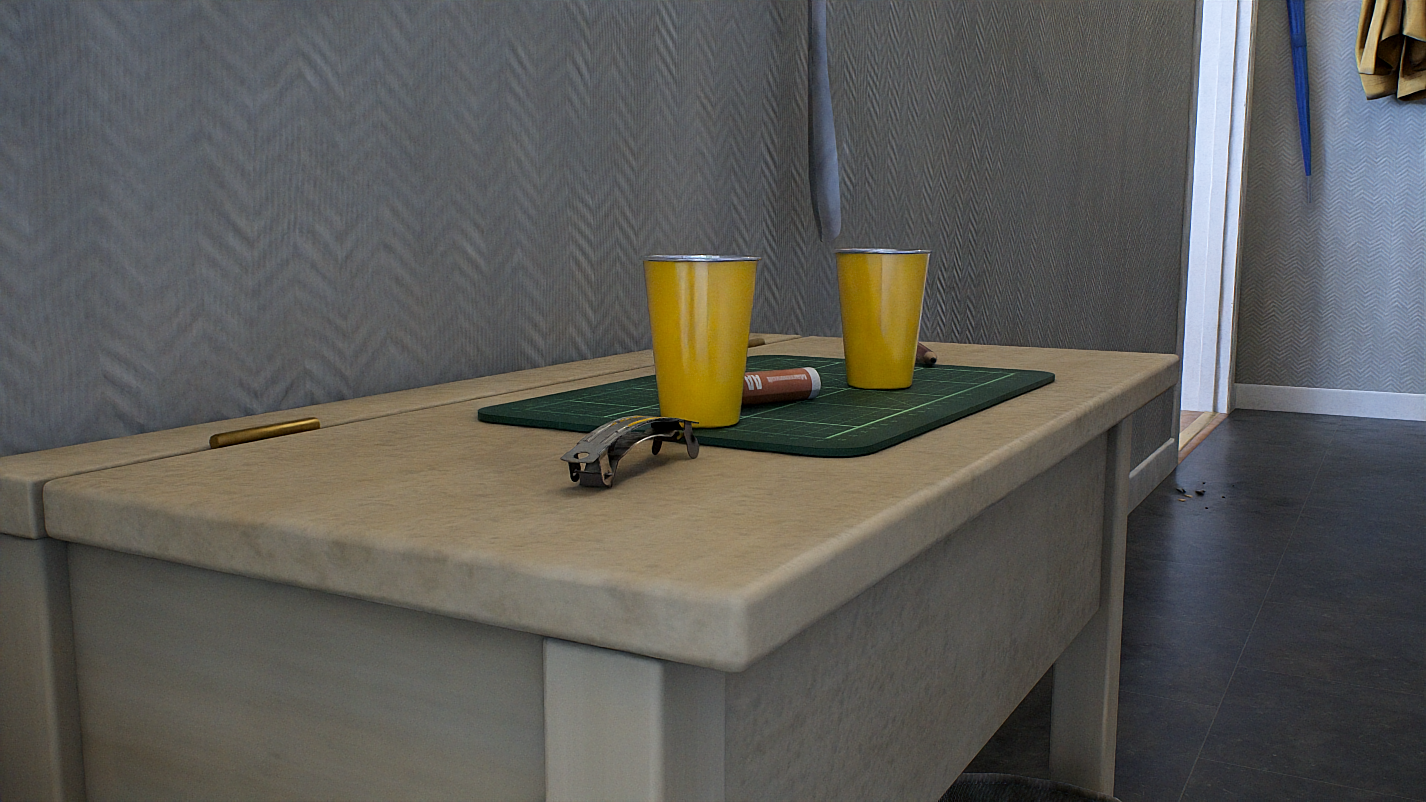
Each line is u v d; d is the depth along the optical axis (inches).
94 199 19.21
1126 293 87.67
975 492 17.01
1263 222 141.42
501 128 27.48
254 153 21.76
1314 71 137.02
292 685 15.12
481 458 17.52
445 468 16.81
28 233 18.34
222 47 21.03
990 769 49.65
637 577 11.78
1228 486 102.42
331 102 23.19
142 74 19.76
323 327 23.42
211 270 21.16
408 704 14.21
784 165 39.69
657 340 19.09
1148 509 94.26
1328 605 70.81
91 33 18.97
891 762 18.84
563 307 29.96
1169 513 92.98
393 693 14.31
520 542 12.96
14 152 18.07
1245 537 85.97
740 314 18.90
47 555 16.77
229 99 21.23
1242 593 73.07
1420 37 125.13
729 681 13.99
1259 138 140.52
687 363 18.83
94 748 17.25
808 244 41.67
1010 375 25.76
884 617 18.13
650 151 32.81
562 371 27.55
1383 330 136.99
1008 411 21.85
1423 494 99.49
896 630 18.61
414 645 14.05
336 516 14.09
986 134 57.47
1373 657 62.40
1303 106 136.67
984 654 22.76
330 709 14.85
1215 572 77.42
